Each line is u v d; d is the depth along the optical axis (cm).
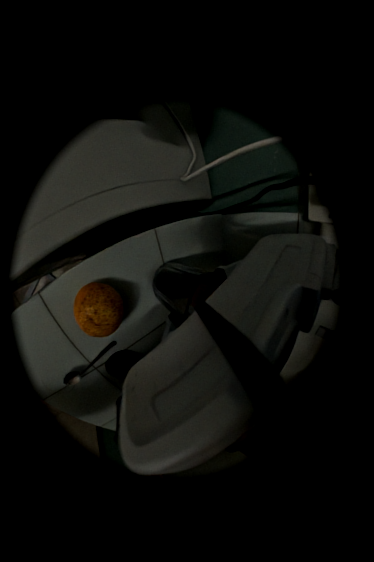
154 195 14.8
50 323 10.0
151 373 6.4
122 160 10.3
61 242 9.3
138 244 15.8
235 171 16.6
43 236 7.5
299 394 17.6
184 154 14.8
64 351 11.7
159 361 6.9
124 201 12.7
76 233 10.3
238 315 5.8
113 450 48.1
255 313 5.3
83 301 10.7
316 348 13.1
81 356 13.7
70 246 12.9
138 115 8.2
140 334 19.9
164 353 7.3
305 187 8.1
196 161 16.6
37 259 7.7
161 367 6.4
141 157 11.5
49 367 10.1
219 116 11.1
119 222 17.1
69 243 11.1
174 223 18.3
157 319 21.3
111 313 12.7
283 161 8.8
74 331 12.5
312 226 9.7
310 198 7.4
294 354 18.8
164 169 14.1
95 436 53.3
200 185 18.9
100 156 8.5
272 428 25.1
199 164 17.2
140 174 12.5
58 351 11.1
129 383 6.5
